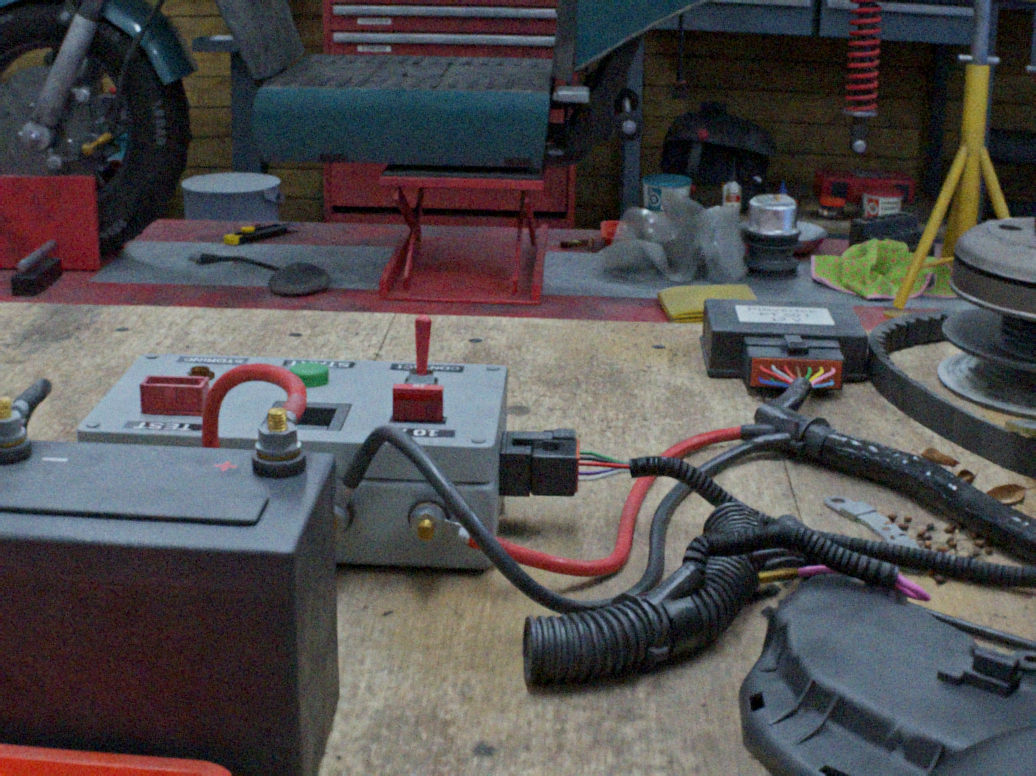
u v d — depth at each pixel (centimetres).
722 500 60.7
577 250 252.7
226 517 40.8
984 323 82.5
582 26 210.9
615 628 49.5
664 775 44.8
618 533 60.3
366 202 432.5
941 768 37.1
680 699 49.1
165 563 39.8
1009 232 77.7
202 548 39.6
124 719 41.4
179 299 220.9
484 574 57.7
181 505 41.5
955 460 68.7
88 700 41.3
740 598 53.3
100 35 225.4
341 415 58.6
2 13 225.7
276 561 39.6
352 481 55.0
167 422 57.3
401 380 62.6
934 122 458.2
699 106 468.0
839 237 415.0
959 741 42.4
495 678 50.3
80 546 39.8
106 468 44.4
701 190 455.8
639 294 227.6
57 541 39.8
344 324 88.2
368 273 236.1
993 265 74.9
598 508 63.9
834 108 465.9
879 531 61.3
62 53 221.9
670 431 72.7
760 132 445.8
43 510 41.0
